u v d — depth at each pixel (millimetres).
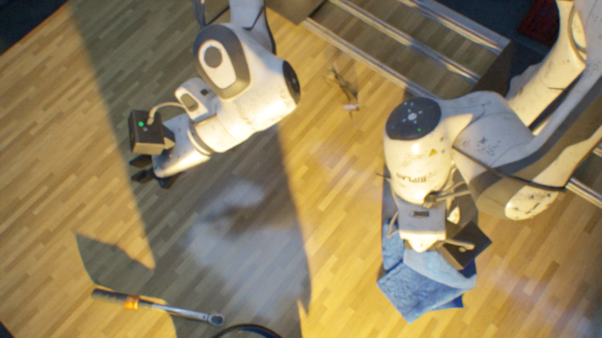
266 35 698
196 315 868
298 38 1130
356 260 898
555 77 797
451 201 650
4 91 1145
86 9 1231
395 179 580
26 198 1019
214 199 978
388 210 933
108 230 971
